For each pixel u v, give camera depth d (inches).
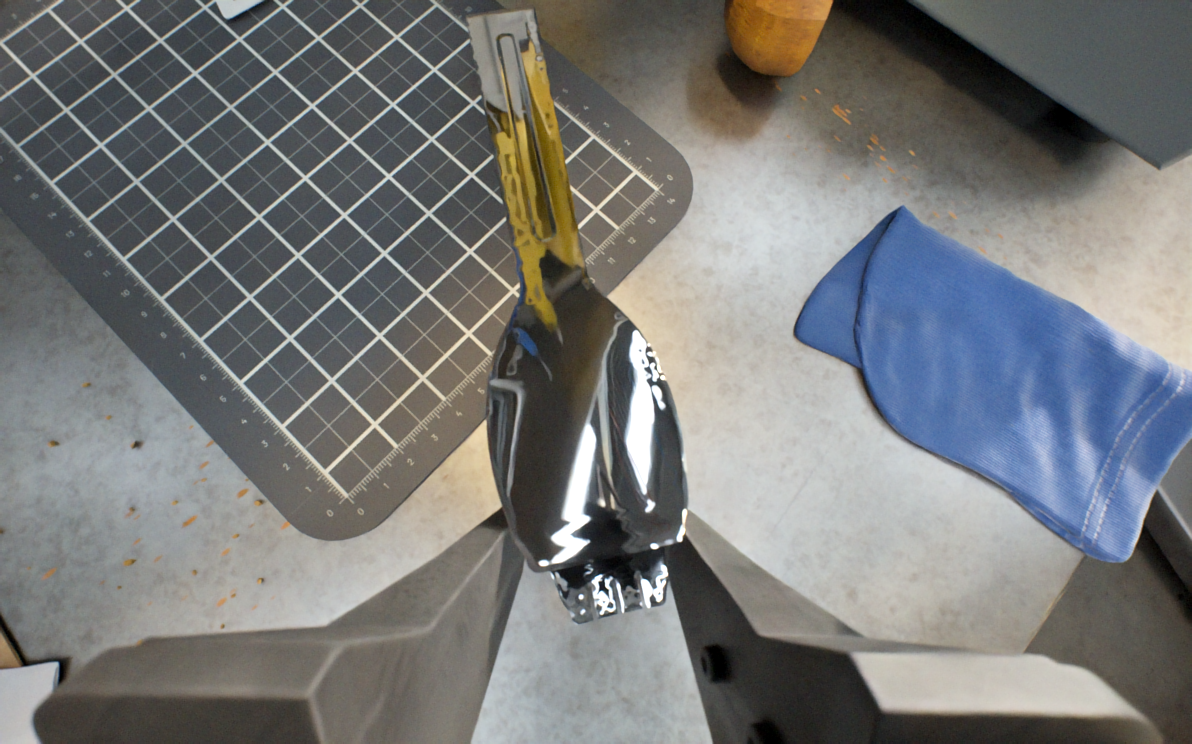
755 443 6.72
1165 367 6.55
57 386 6.73
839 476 6.65
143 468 6.53
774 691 2.40
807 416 6.80
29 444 6.57
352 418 6.57
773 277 7.20
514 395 4.17
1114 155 7.70
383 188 7.25
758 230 7.35
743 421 6.77
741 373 6.91
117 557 6.31
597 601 6.10
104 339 6.87
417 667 2.45
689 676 6.13
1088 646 37.35
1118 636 37.52
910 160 7.63
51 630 6.14
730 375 6.90
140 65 7.61
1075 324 6.63
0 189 7.16
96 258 6.97
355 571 6.32
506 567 3.88
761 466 6.66
